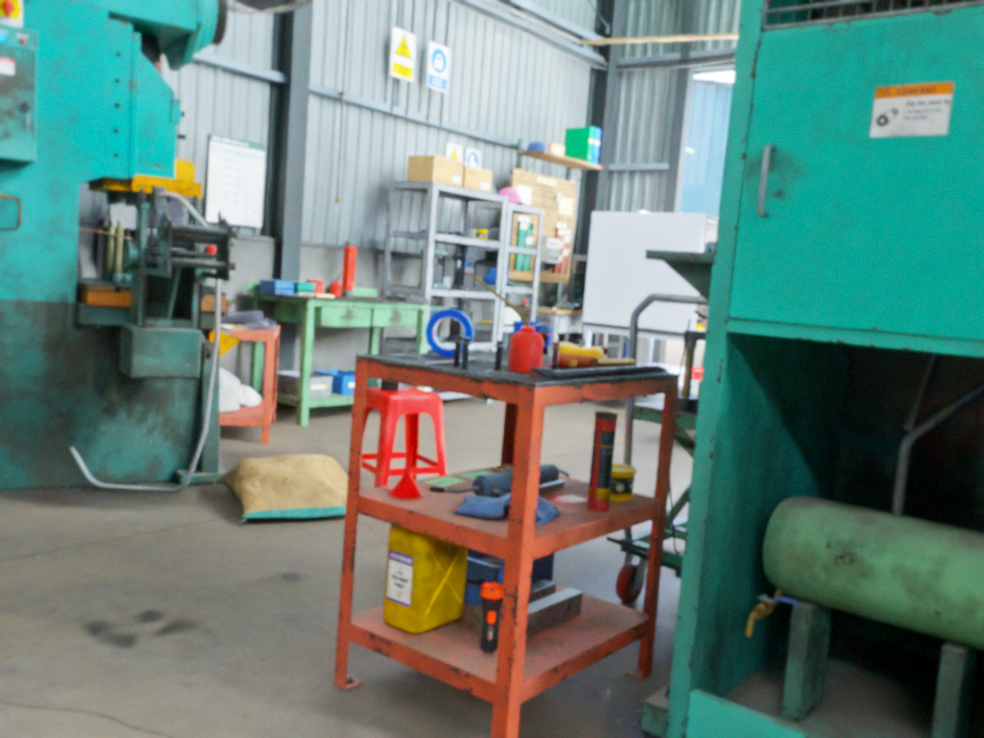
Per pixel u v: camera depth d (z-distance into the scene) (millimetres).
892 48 1693
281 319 5955
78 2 3666
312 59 6410
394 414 4012
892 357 2523
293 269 6232
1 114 3446
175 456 4087
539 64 8487
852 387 2590
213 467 4097
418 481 2352
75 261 3774
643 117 9081
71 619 2495
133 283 3752
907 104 1679
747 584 2184
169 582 2823
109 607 2595
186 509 3641
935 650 2485
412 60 7023
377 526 3607
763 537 2230
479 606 2198
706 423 1941
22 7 3570
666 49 8917
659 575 2387
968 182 1624
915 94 1671
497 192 8234
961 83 1626
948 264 1646
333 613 2671
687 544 1977
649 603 2412
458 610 2250
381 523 3654
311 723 2027
